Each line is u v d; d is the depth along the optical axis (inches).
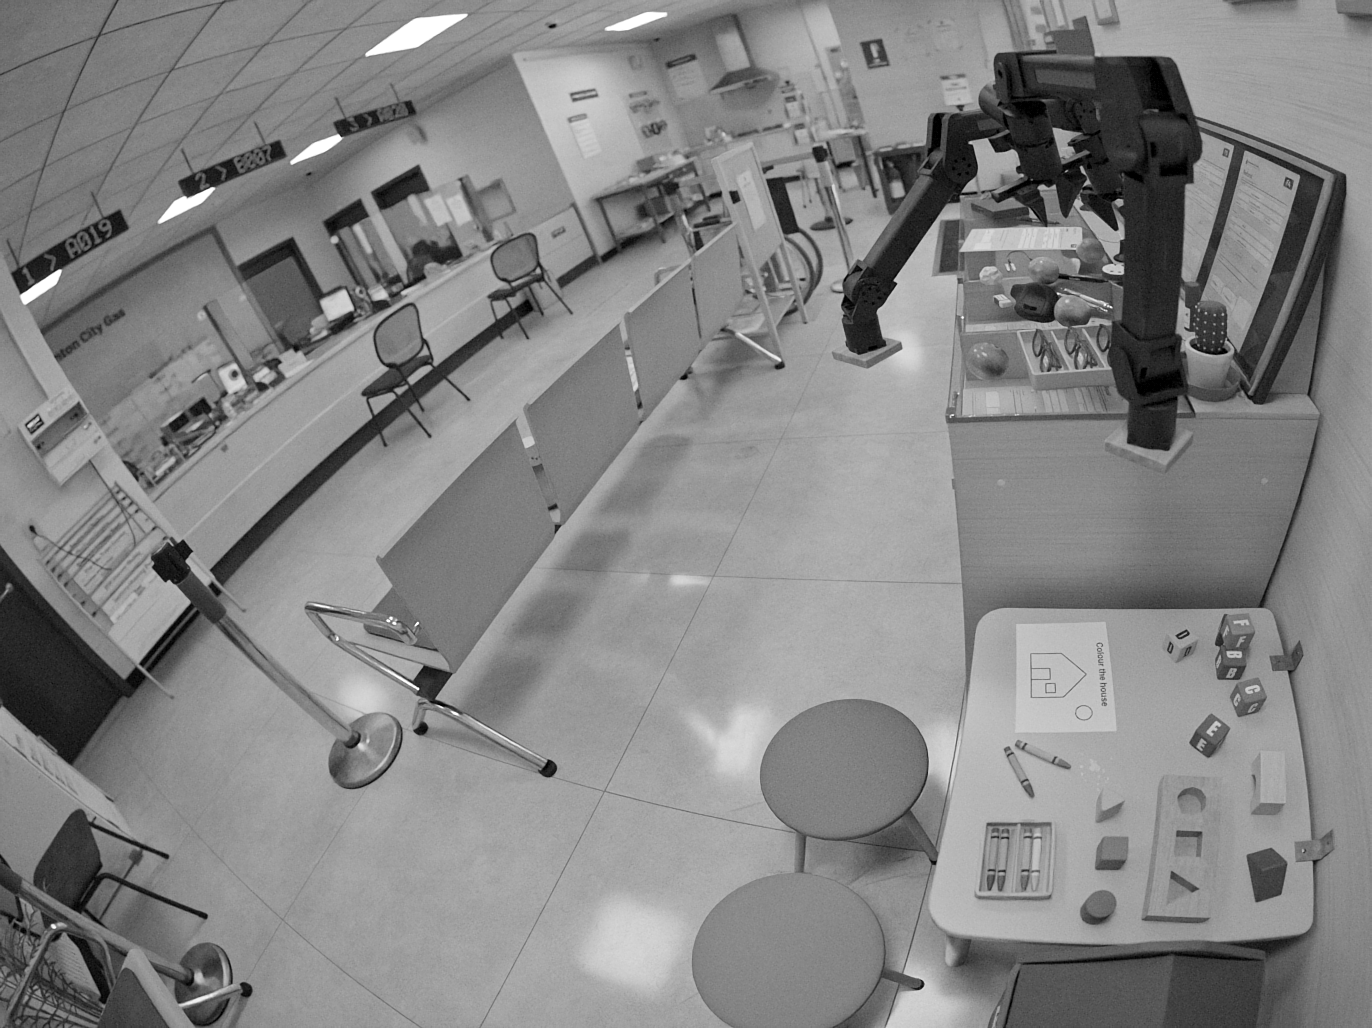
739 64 282.27
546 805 58.84
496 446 56.25
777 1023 28.58
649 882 49.26
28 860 44.90
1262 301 24.36
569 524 99.65
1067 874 23.99
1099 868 23.29
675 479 100.61
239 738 80.53
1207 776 24.46
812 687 61.67
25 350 77.96
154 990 29.10
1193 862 20.61
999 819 27.02
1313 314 21.38
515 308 223.79
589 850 53.41
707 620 73.77
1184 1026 12.63
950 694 55.72
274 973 45.86
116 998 27.11
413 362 154.78
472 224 271.71
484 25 146.35
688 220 296.82
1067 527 34.56
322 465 156.46
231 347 136.95
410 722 73.87
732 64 283.33
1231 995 13.33
